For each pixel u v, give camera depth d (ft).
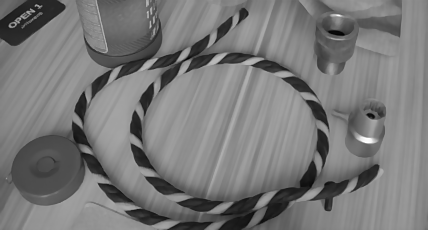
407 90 1.560
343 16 1.526
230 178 1.391
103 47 1.590
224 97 1.564
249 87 1.585
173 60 1.626
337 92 1.563
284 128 1.486
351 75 1.604
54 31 1.772
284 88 1.578
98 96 1.582
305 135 1.469
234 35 1.727
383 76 1.598
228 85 1.592
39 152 1.393
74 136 1.454
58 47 1.722
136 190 1.376
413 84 1.574
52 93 1.596
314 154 1.398
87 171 1.416
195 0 1.844
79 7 1.520
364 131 1.351
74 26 1.783
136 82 1.612
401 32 1.719
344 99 1.545
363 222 1.295
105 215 1.329
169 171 1.410
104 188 1.346
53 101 1.576
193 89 1.587
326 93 1.562
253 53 1.673
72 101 1.573
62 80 1.628
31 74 1.650
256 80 1.602
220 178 1.392
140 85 1.604
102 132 1.497
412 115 1.500
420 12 1.782
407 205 1.318
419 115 1.499
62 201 1.353
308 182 1.337
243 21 1.768
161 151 1.451
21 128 1.515
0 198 1.368
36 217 1.331
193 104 1.551
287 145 1.450
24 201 1.361
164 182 1.349
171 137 1.479
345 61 1.580
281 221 1.307
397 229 1.277
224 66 1.642
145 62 1.617
